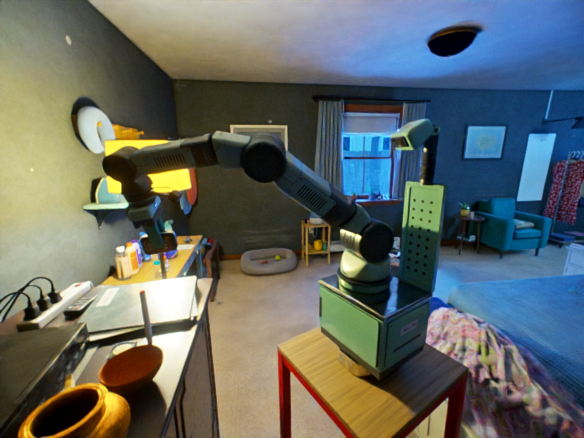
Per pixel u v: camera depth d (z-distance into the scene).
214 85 3.490
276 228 4.068
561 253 4.231
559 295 1.697
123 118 2.074
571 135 4.519
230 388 1.819
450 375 0.778
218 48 2.441
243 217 3.949
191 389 0.829
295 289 3.156
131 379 0.616
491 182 4.485
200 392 0.943
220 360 2.068
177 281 1.003
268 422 1.587
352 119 3.889
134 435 0.504
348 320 0.753
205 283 1.089
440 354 0.859
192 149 0.602
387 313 0.660
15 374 0.550
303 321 2.547
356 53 2.581
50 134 1.337
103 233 1.732
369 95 3.837
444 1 1.738
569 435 0.860
